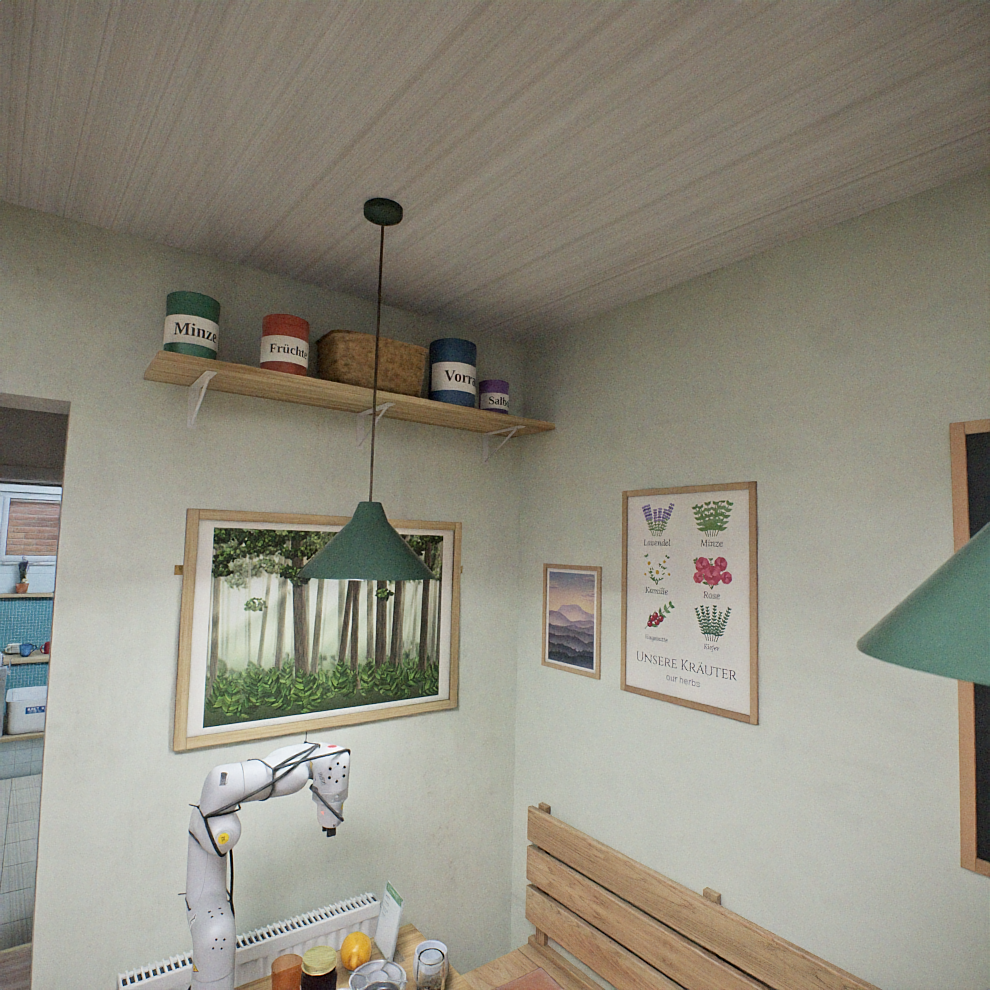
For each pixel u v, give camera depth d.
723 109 1.053
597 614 1.914
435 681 2.004
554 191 1.319
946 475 1.203
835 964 1.295
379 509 1.327
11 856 3.275
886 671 1.264
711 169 1.224
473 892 2.063
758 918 1.440
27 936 2.617
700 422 1.674
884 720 1.260
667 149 1.167
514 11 0.868
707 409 1.659
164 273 1.589
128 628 1.500
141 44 0.936
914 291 1.270
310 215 1.440
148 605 1.529
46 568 5.480
